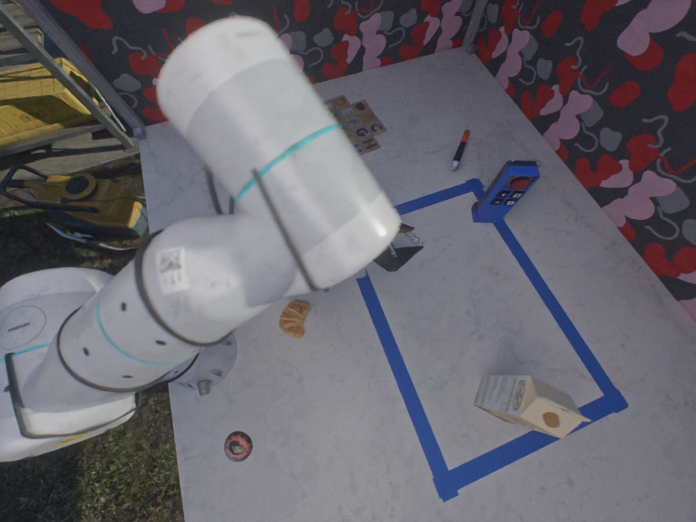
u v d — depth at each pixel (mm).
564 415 456
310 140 188
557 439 651
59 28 706
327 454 636
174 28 795
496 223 863
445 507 602
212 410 667
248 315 238
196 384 663
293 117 184
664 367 712
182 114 184
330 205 193
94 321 240
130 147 2026
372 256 208
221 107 175
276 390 684
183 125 190
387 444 644
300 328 718
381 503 604
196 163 939
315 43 963
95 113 1761
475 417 666
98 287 380
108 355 243
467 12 1061
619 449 645
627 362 716
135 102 921
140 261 216
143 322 222
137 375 263
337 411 669
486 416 667
